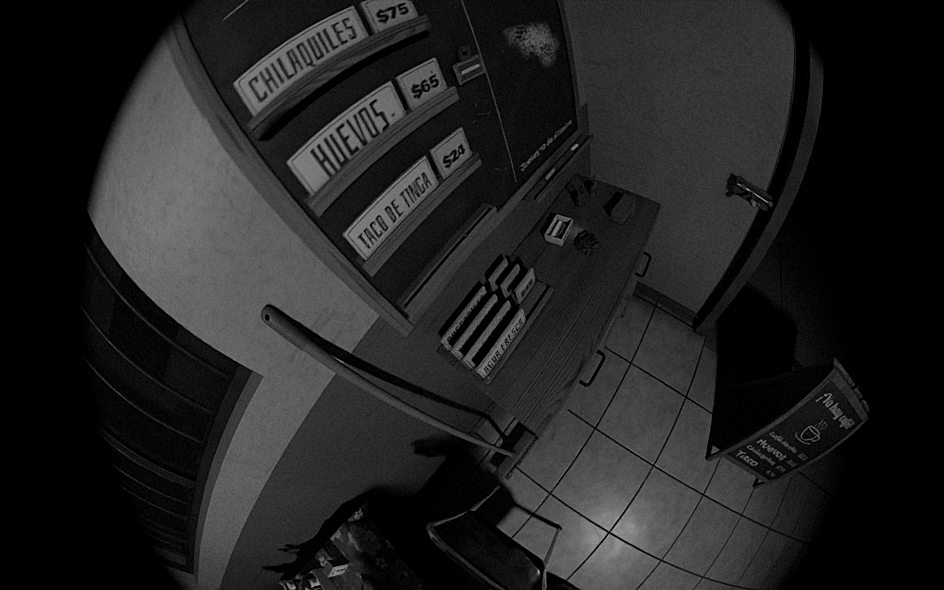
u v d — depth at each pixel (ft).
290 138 0.785
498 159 1.877
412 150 1.316
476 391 3.608
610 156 3.086
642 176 2.942
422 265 1.776
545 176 2.328
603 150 3.091
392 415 2.330
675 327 4.152
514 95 1.662
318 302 1.338
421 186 1.367
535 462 3.847
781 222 1.404
